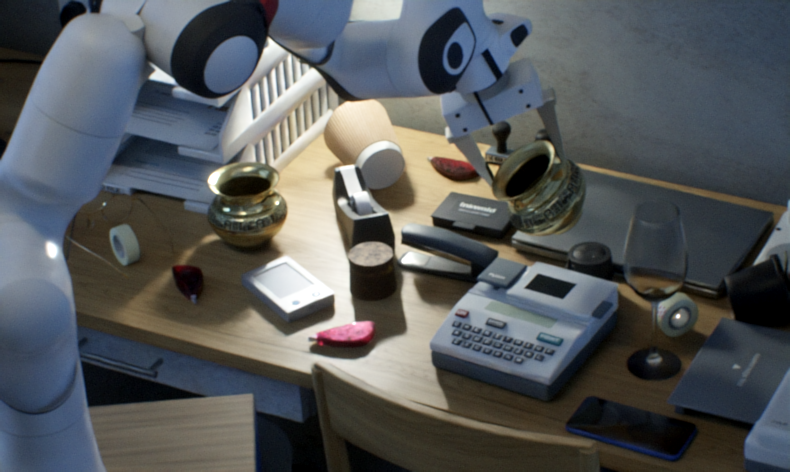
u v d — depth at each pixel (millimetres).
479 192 3026
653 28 2930
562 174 2665
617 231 2872
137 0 2165
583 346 2622
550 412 2565
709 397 2532
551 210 2649
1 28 3540
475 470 2480
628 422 2523
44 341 2169
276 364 2685
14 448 2322
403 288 2821
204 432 2536
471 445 2458
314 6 2246
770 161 2948
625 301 2764
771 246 2830
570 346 2588
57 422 2309
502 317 2644
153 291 2848
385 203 3014
